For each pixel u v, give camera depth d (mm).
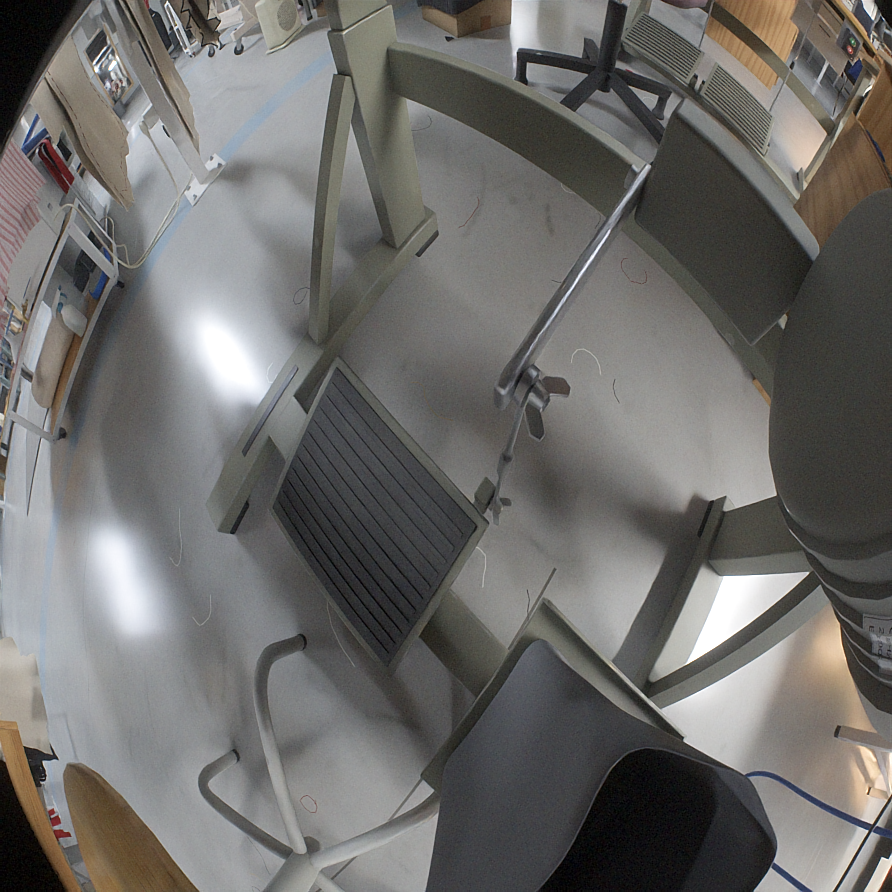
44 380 486
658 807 226
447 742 315
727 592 511
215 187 794
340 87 314
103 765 388
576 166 295
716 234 165
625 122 765
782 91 1050
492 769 224
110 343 706
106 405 652
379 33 288
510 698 268
